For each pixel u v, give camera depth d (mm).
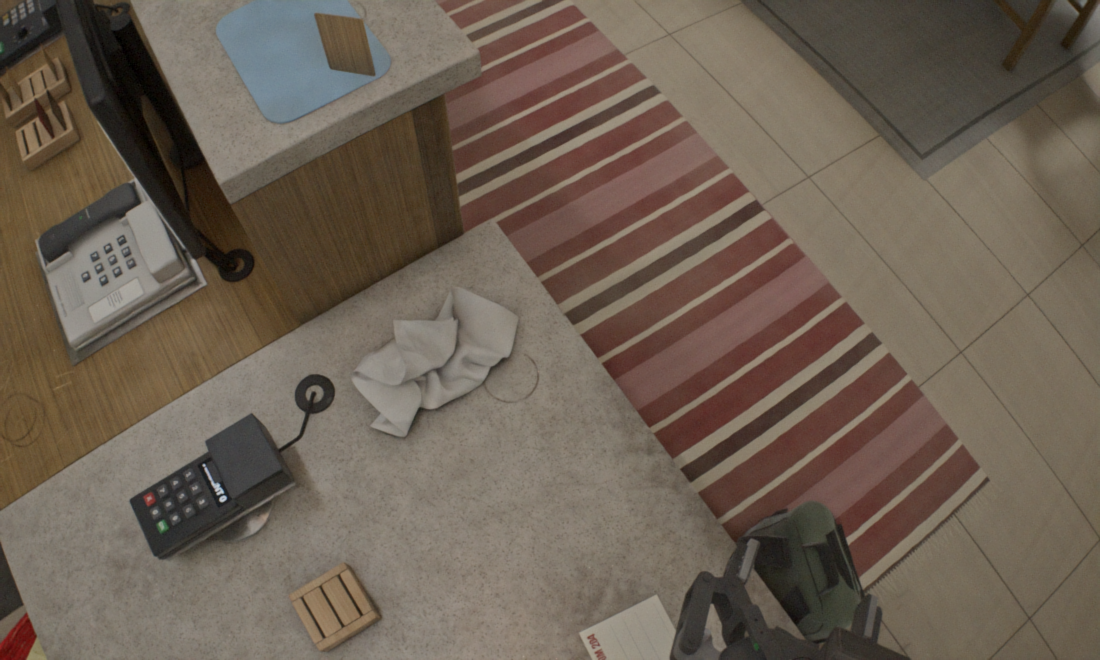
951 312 1972
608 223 2039
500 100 2193
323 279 1024
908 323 1955
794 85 2259
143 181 837
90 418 1013
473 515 982
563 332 1085
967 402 1872
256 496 905
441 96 878
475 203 2051
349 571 918
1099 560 1706
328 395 1036
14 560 925
